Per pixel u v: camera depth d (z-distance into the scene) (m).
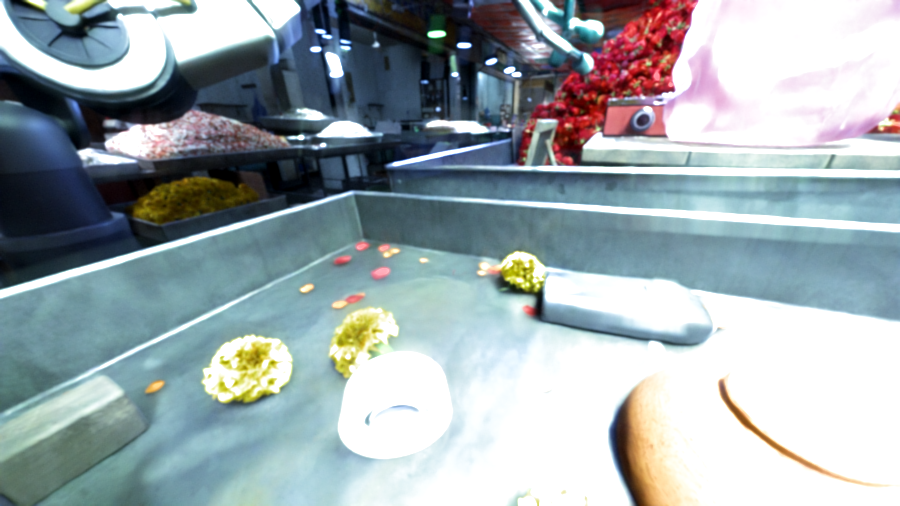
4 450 0.133
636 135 0.498
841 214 0.280
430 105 7.181
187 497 0.142
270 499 0.140
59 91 0.212
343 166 4.494
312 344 0.241
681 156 0.319
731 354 0.211
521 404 0.181
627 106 0.485
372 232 0.450
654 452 0.127
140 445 0.168
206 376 0.177
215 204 1.549
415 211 0.396
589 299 0.232
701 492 0.108
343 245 0.432
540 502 0.115
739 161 0.300
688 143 0.387
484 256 0.378
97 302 0.220
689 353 0.213
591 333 0.238
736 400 0.118
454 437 0.163
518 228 0.340
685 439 0.120
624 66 0.801
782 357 0.206
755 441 0.108
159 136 1.690
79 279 0.211
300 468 0.152
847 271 0.233
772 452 0.104
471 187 0.435
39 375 0.201
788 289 0.254
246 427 0.175
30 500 0.139
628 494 0.135
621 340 0.229
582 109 0.882
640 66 0.779
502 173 0.406
